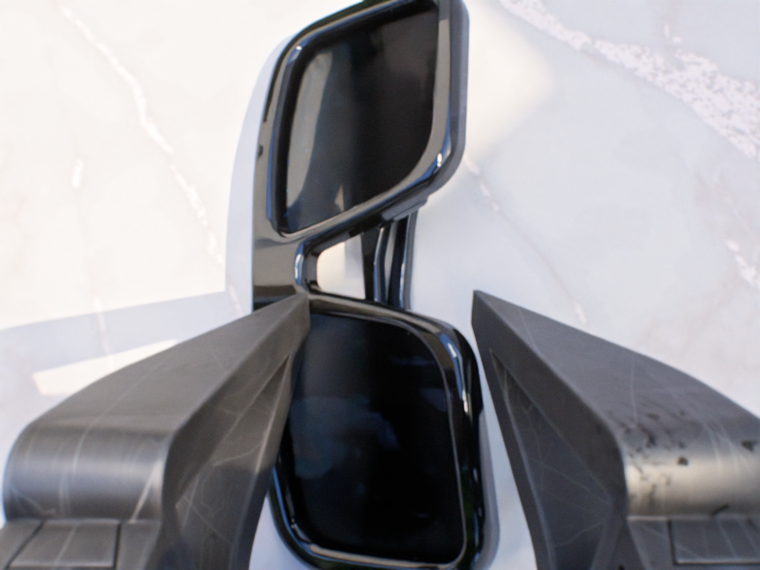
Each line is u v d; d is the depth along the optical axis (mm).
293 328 131
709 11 193
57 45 180
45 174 173
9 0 181
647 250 178
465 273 174
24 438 73
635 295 176
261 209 159
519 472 114
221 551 100
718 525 69
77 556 67
